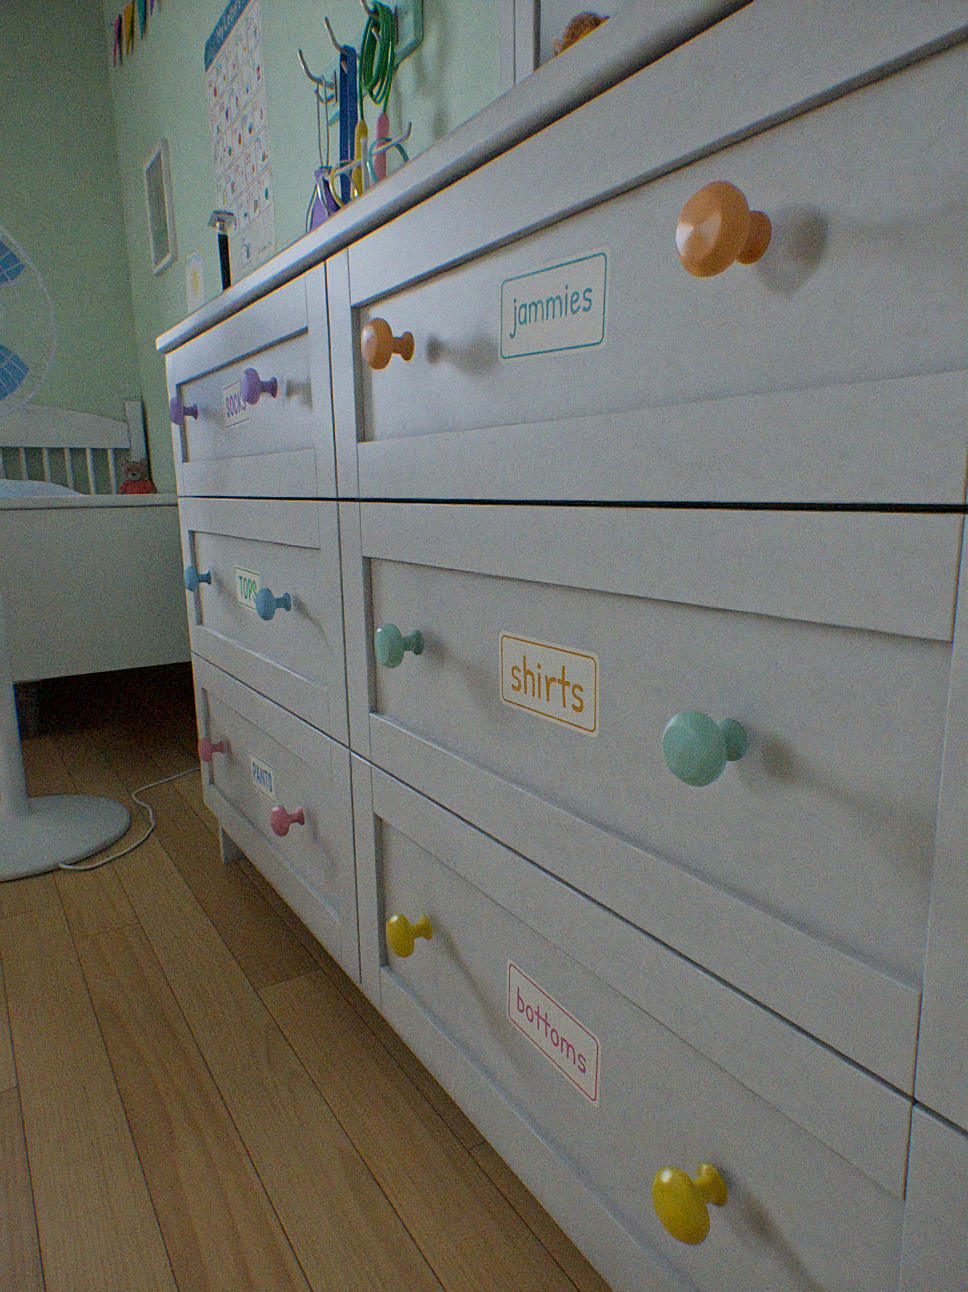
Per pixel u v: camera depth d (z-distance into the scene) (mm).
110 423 3405
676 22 365
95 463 3450
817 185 333
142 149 3004
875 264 317
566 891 521
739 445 370
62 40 3181
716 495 384
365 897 802
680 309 399
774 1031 392
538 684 532
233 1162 759
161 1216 705
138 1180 742
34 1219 706
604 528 451
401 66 1465
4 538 1579
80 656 1678
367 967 818
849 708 348
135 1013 975
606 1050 518
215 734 1251
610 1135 525
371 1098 833
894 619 318
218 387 1034
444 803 644
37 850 1361
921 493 304
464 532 573
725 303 377
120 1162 762
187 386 1154
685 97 373
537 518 501
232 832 1202
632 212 418
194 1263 663
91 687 2583
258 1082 859
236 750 1163
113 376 3436
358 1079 860
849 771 351
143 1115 818
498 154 498
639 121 397
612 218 430
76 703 2393
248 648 1050
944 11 281
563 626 504
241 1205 714
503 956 611
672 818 444
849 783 352
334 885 894
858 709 344
